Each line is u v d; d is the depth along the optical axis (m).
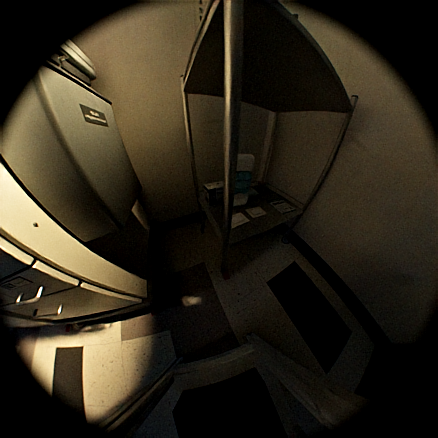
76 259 0.117
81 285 0.118
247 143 0.617
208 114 0.412
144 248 0.452
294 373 0.076
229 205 0.214
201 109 0.382
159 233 0.811
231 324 0.383
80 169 0.081
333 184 0.360
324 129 0.288
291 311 0.398
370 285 0.235
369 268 0.248
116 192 0.170
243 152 0.657
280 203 0.554
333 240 0.426
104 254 0.201
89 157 0.094
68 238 0.109
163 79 0.222
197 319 0.397
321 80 0.089
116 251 0.253
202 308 0.437
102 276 0.170
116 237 0.272
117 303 0.227
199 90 0.233
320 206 0.461
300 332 0.315
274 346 0.292
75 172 0.076
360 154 0.205
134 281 0.288
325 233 0.467
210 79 0.173
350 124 0.184
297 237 0.670
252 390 0.101
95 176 0.111
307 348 0.253
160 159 0.479
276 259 0.636
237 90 0.077
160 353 0.266
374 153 0.155
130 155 0.389
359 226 0.287
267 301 0.452
